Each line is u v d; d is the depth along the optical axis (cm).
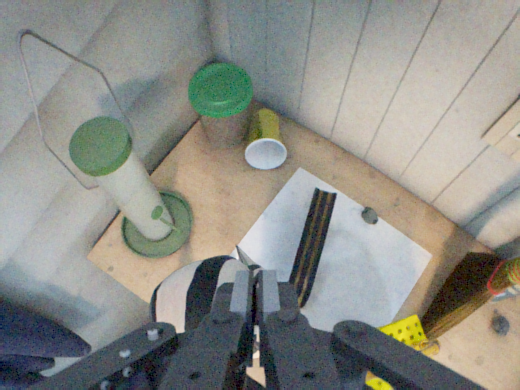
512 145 39.0
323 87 50.1
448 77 37.6
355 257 58.7
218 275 14.2
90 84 41.7
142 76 47.2
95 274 73.8
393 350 7.6
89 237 63.6
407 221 59.0
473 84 36.7
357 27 39.0
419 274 57.9
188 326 16.4
